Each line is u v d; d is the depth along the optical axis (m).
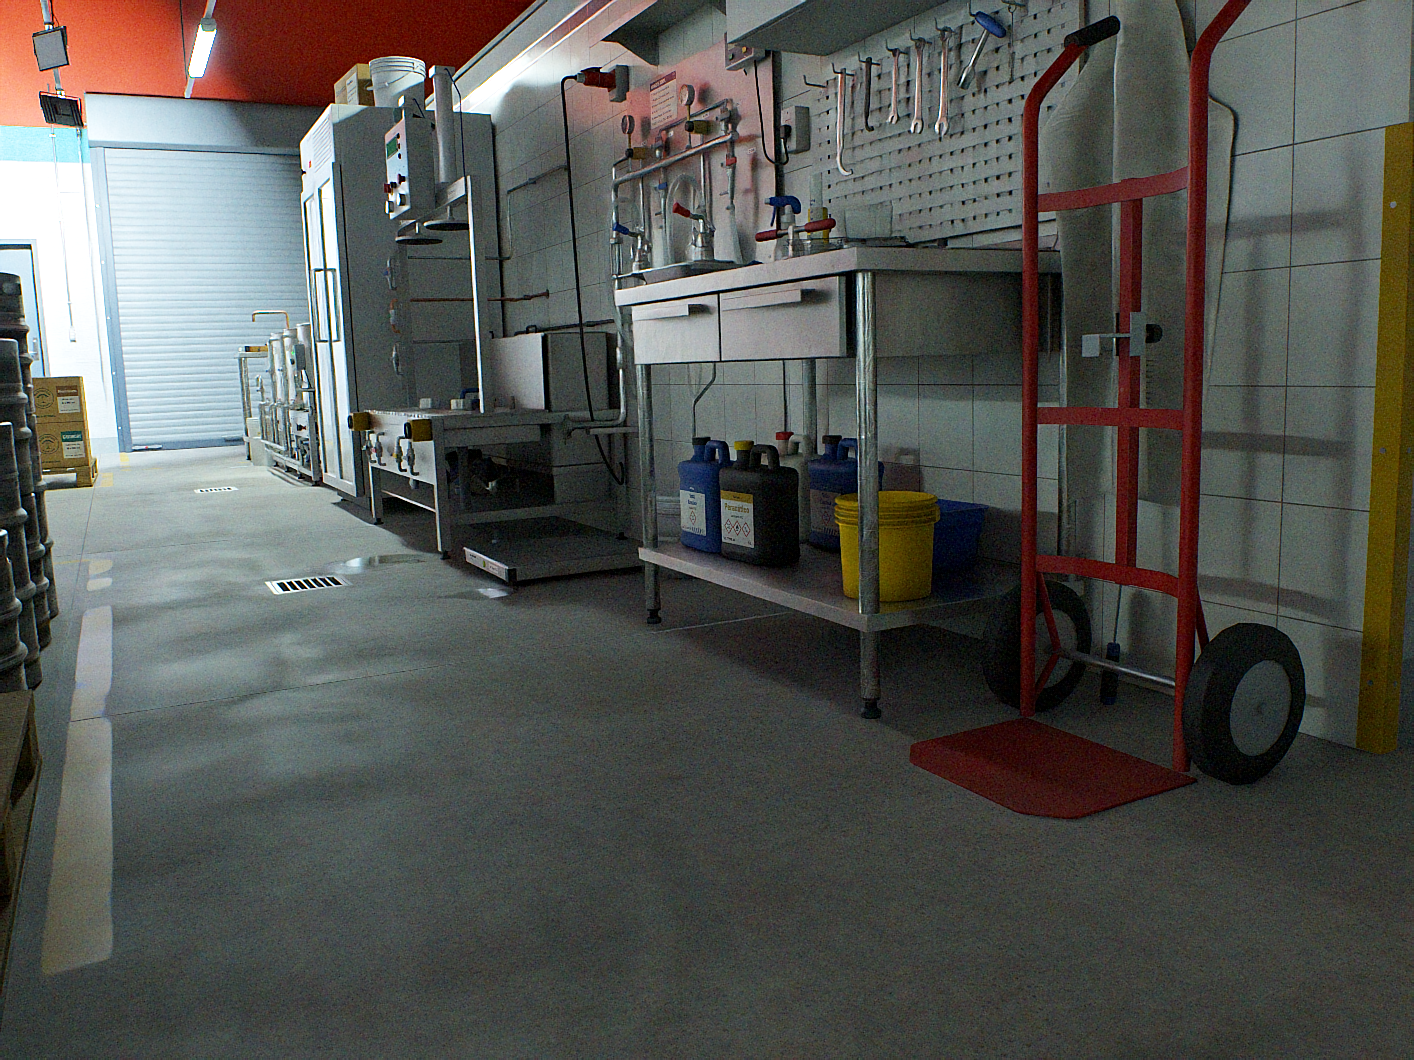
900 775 1.816
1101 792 1.697
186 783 1.880
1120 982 1.190
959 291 2.139
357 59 11.959
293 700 2.352
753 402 3.493
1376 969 1.189
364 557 4.167
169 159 11.207
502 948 1.310
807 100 3.071
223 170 11.450
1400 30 1.664
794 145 3.068
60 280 10.901
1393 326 1.721
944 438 2.708
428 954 1.301
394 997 1.211
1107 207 2.148
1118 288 2.019
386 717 2.215
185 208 11.317
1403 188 1.684
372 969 1.270
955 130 2.519
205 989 1.234
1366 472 1.788
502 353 4.613
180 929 1.373
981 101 2.436
